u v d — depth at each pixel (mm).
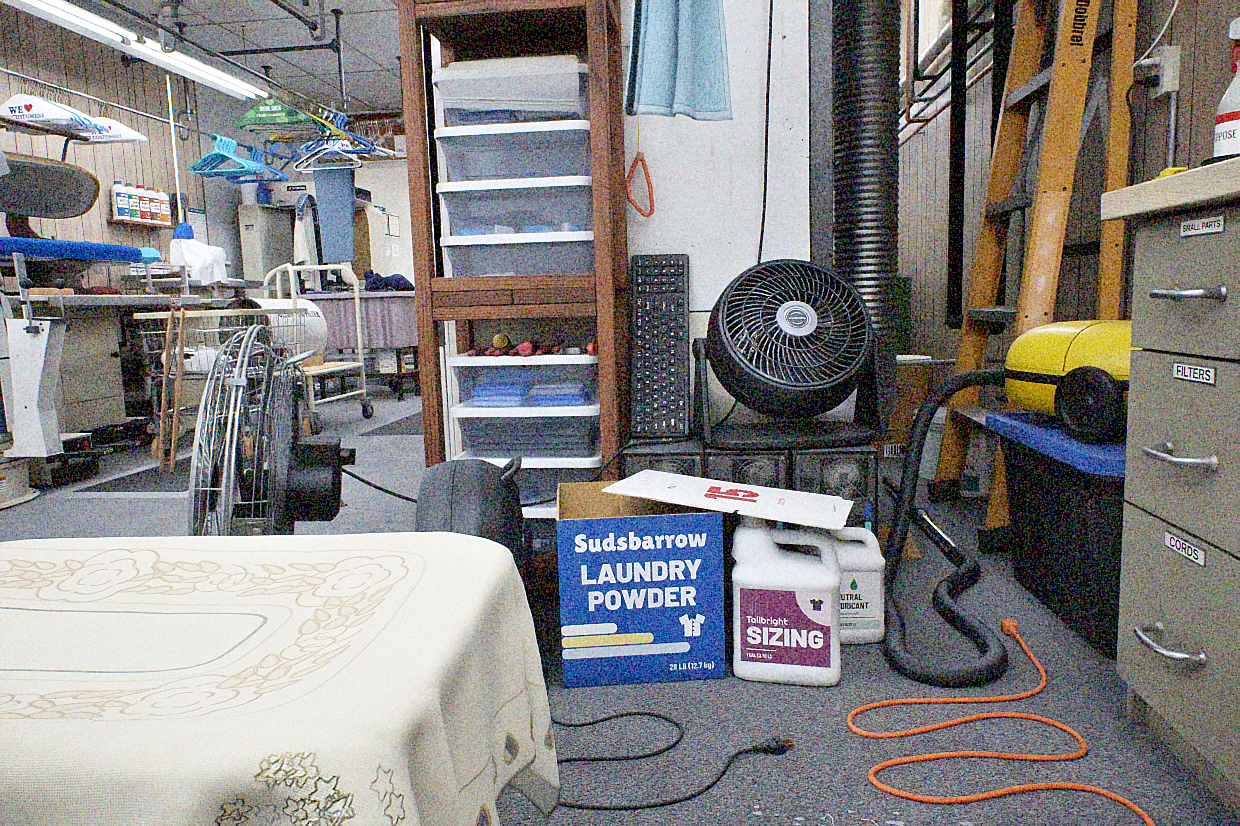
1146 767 1139
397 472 3324
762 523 1424
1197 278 1022
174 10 3450
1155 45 1985
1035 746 1200
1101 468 1379
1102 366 1520
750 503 1459
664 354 1893
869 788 1111
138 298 3943
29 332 2769
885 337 2535
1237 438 947
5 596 840
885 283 2507
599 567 1403
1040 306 2027
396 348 5770
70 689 637
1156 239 1117
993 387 3221
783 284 1706
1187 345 1047
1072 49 1982
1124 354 1493
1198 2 1804
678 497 1456
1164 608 1111
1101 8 2262
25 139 4462
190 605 824
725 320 1670
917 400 3249
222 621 781
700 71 1309
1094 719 1269
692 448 1736
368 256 6671
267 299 4452
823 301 1687
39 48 4564
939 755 1173
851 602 1549
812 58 2047
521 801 1106
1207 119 1777
